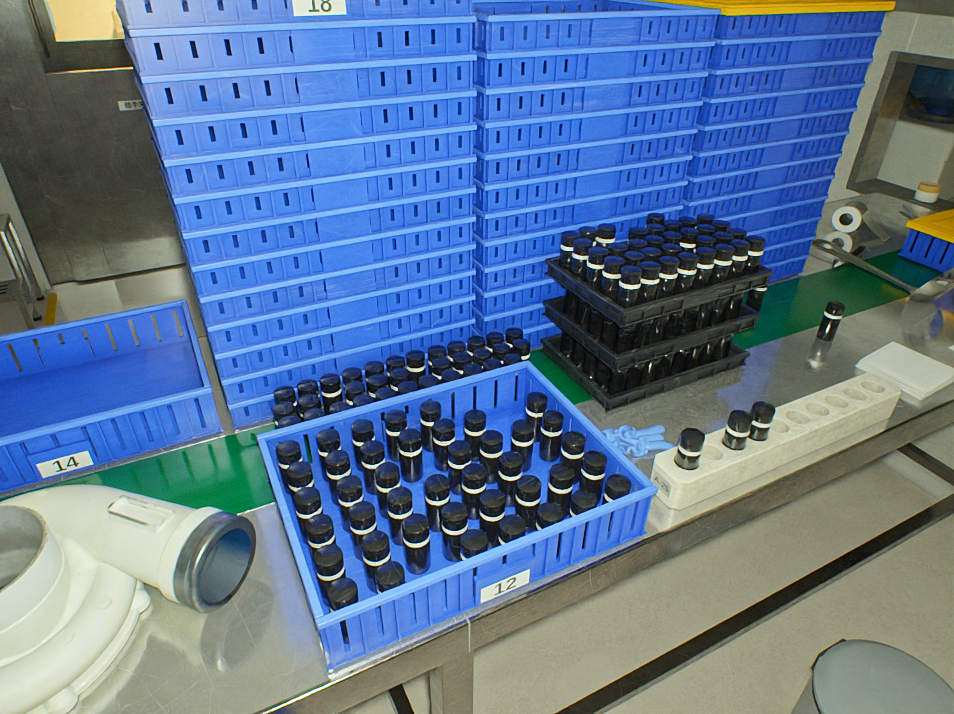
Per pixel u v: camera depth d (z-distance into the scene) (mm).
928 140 1929
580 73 905
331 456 776
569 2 1139
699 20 945
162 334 1105
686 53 969
